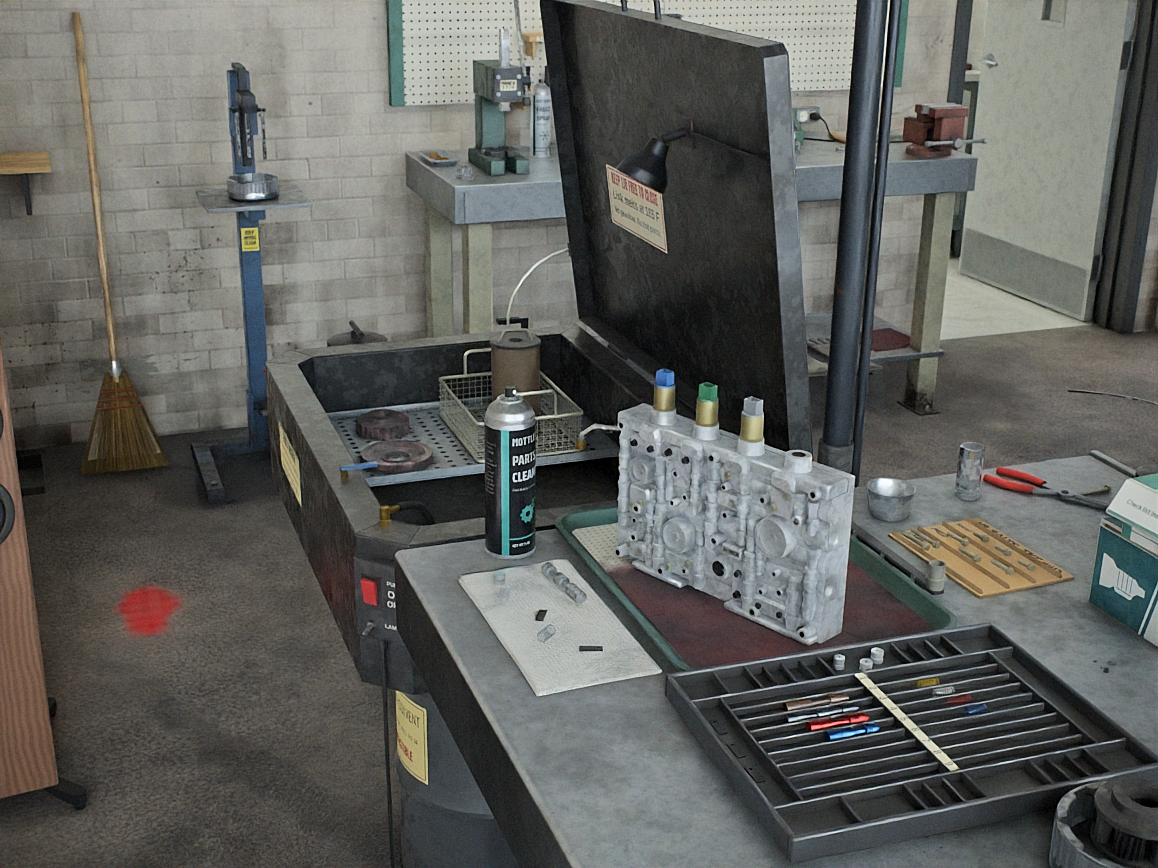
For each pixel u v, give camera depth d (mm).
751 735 1489
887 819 1355
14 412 4681
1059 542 2005
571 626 1747
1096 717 1539
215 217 4693
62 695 3334
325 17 4602
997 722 1543
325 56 4642
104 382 4503
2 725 2850
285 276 4836
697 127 2283
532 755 1501
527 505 1912
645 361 2725
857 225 2046
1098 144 6048
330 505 2207
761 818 1385
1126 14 5816
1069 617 1800
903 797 1414
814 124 5318
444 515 2596
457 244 5003
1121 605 1781
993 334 6099
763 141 2077
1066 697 1585
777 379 2229
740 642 1715
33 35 4332
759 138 2087
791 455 1684
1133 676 1669
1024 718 1534
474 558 1931
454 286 5051
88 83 4429
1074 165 6195
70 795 2912
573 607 1793
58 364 4678
